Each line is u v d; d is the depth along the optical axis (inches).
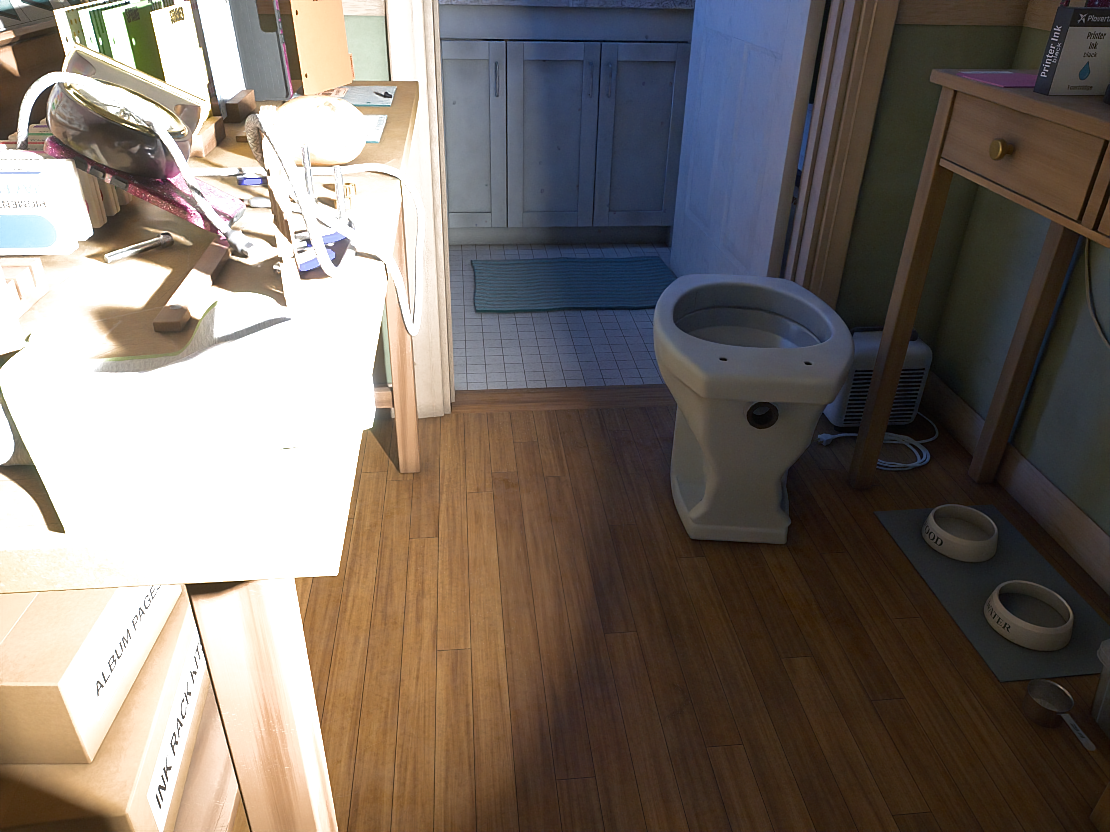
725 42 91.69
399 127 45.71
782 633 56.91
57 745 30.67
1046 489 67.35
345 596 59.00
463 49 107.87
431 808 45.04
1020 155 49.50
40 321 22.97
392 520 66.61
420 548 63.71
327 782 22.80
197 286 24.59
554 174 117.59
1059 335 65.83
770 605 59.25
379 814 44.67
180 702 36.34
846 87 69.71
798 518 68.12
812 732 49.92
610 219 121.45
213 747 38.02
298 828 21.43
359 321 23.48
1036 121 48.04
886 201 75.18
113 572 15.31
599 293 108.22
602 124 114.54
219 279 25.95
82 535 15.12
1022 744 49.54
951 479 73.55
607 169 117.73
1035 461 69.12
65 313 23.47
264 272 26.55
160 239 27.96
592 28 109.01
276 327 19.20
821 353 59.54
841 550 64.72
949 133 56.55
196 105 32.13
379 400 68.96
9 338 18.56
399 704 50.97
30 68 40.51
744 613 58.49
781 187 78.58
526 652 54.87
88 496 15.90
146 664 35.53
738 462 61.58
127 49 37.04
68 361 20.55
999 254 72.81
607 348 94.75
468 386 86.18
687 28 110.27
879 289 79.59
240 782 20.31
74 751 30.85
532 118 113.43
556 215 120.28
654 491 70.90
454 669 53.47
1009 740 49.77
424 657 54.28
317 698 51.22
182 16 38.82
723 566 62.76
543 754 48.15
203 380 17.89
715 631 56.92
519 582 60.69
